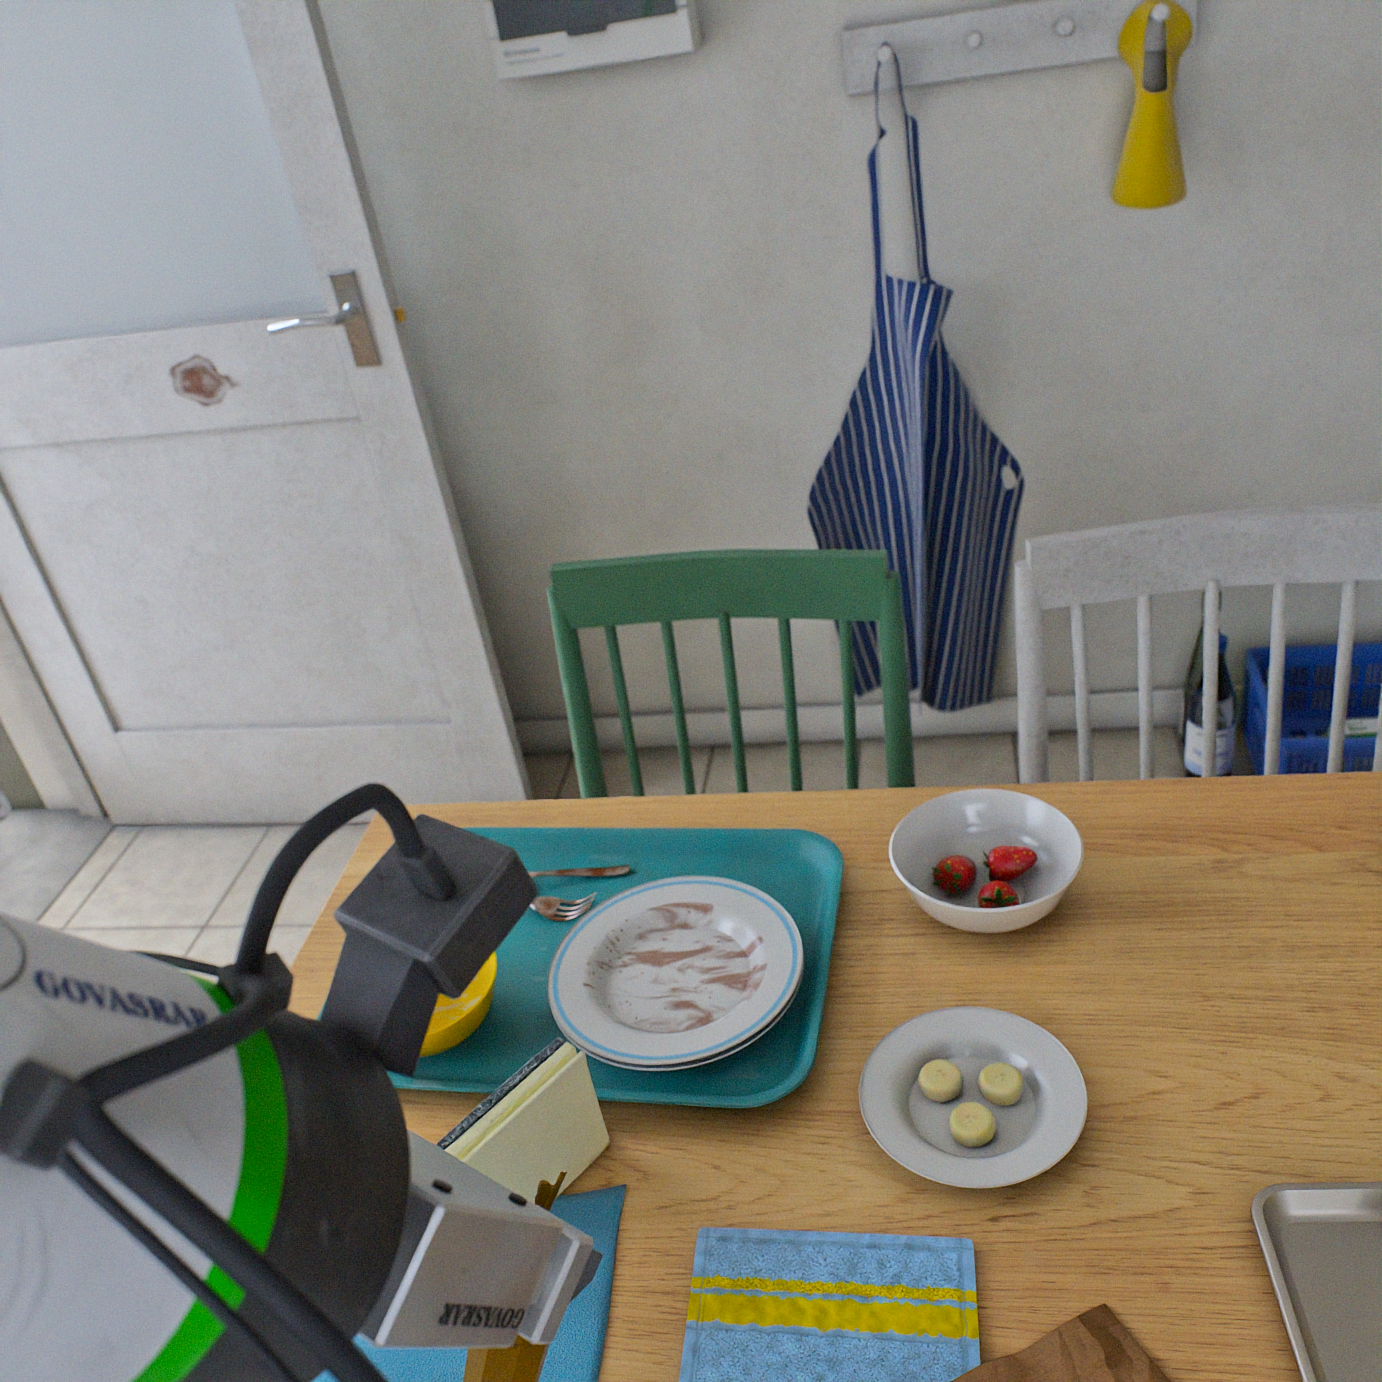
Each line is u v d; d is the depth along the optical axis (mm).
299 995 1066
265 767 2539
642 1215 837
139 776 2616
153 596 2373
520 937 1079
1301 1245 750
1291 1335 692
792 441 2260
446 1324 365
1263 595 2290
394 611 2293
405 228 2154
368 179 2118
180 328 2052
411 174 2104
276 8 1758
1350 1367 689
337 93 1827
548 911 1095
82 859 2630
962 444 2168
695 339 2185
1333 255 1969
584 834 1159
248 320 2027
